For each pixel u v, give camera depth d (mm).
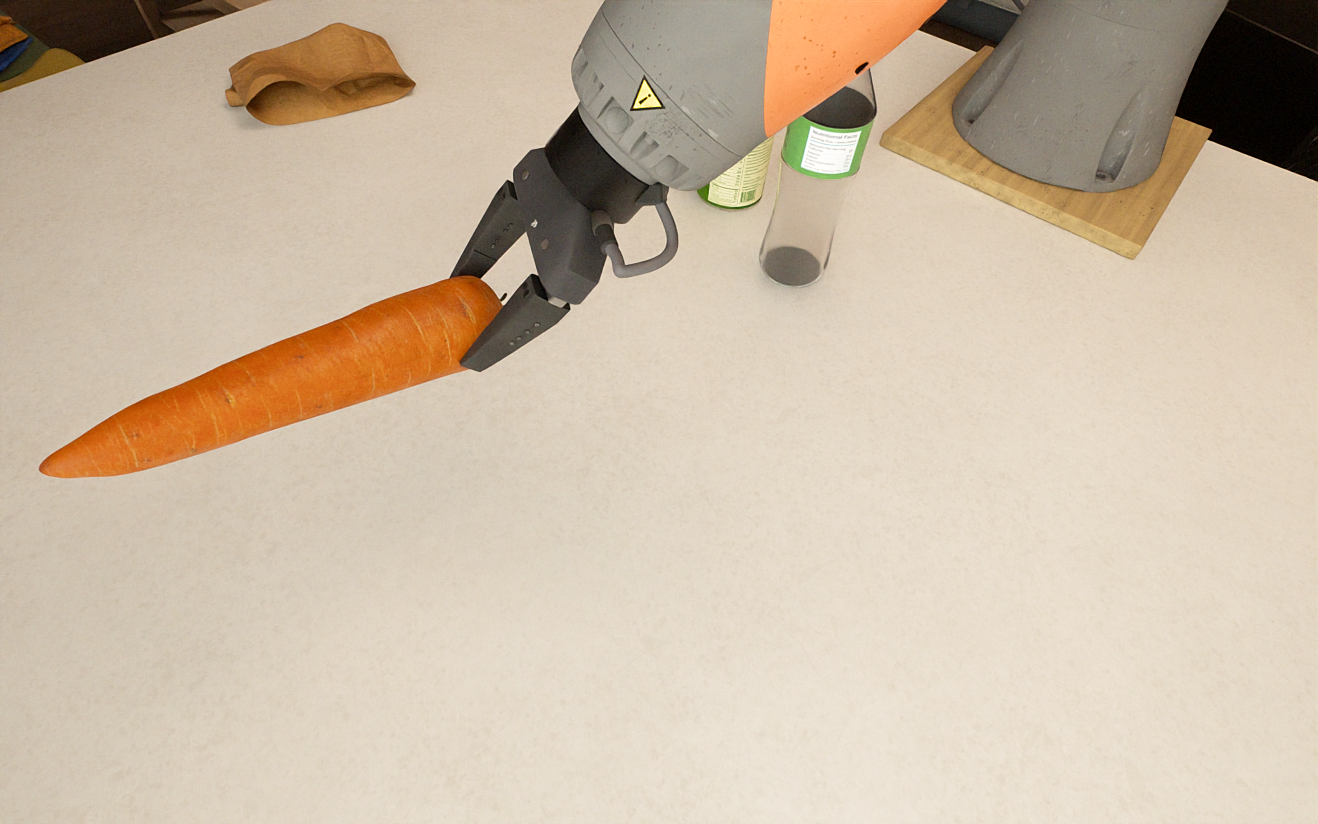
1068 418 590
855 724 433
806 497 530
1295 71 1299
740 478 537
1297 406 611
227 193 711
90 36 2359
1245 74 1368
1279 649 476
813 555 501
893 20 292
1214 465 568
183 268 643
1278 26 1320
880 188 774
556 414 565
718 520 514
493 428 553
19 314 599
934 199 767
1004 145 769
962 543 513
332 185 727
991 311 664
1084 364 628
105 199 696
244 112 799
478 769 407
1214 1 647
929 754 425
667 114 320
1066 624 479
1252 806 416
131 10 2481
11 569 465
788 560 497
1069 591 494
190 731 412
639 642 457
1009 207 766
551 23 968
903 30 305
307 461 526
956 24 2727
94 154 738
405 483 519
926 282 684
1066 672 459
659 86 314
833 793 409
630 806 400
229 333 598
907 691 447
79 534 482
